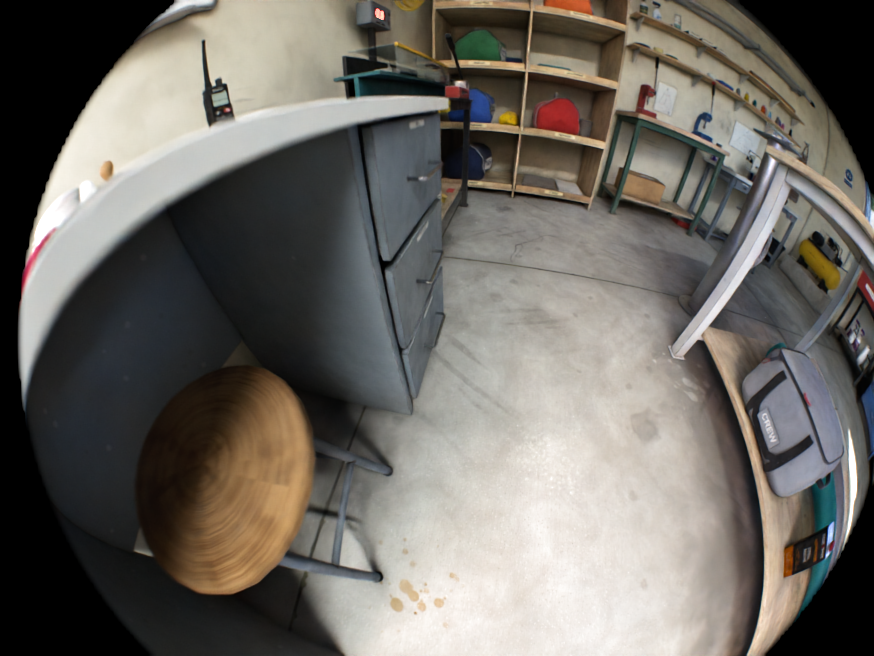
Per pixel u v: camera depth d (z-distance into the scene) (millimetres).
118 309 274
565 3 888
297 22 433
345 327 521
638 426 755
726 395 812
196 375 497
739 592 315
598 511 591
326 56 649
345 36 675
